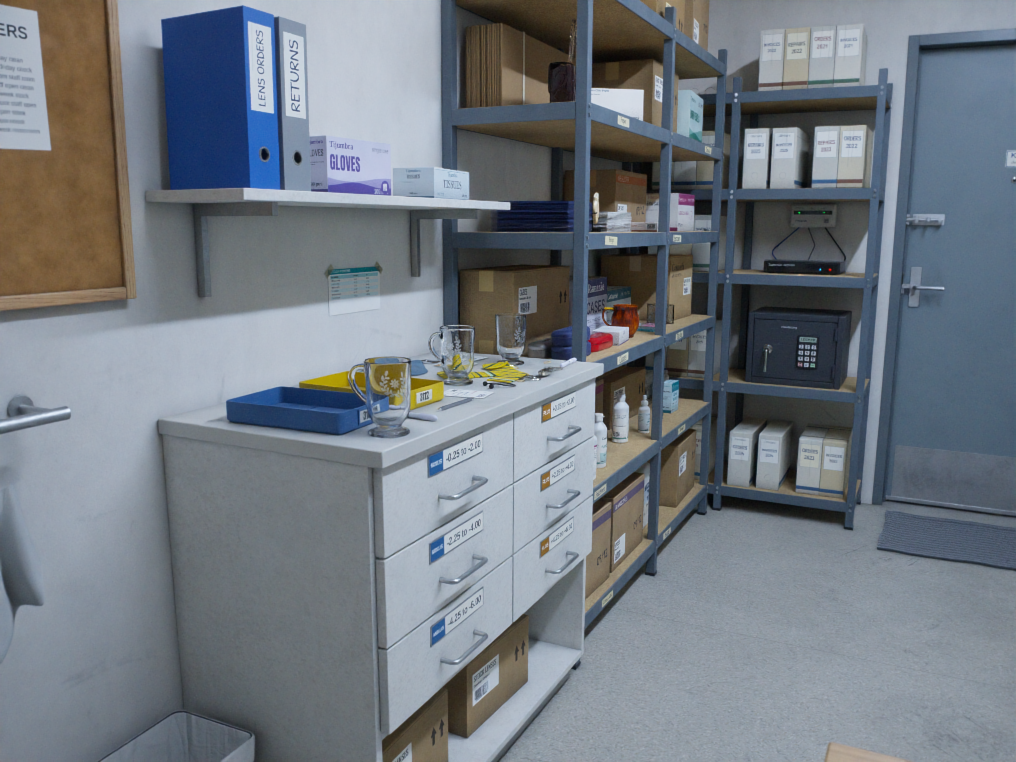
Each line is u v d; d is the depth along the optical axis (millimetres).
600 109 2296
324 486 1450
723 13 3937
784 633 2720
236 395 1782
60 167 1360
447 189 2105
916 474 3958
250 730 1636
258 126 1462
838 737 2157
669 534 3322
